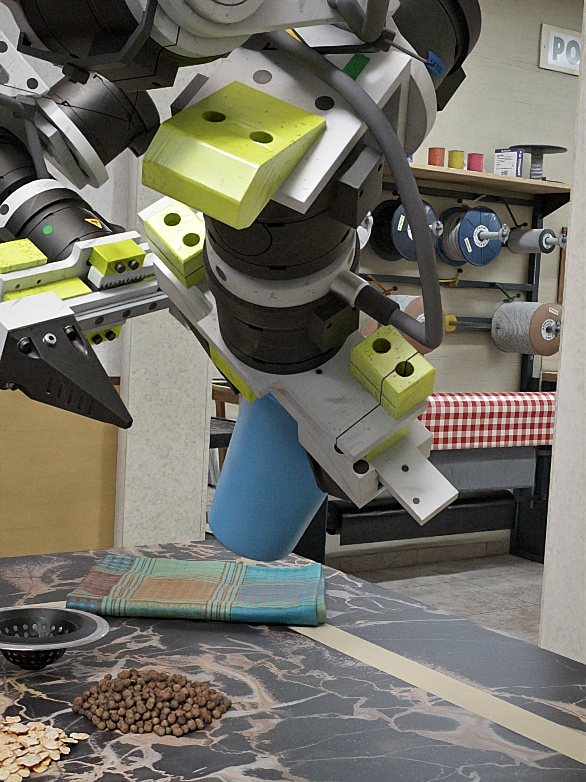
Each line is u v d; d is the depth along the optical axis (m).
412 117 0.436
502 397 4.996
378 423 0.479
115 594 1.077
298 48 0.398
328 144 0.391
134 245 0.669
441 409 4.777
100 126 0.709
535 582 5.122
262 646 0.983
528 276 5.566
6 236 0.671
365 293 0.442
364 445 0.475
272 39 0.403
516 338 5.276
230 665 0.929
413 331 0.434
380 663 0.954
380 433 0.477
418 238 0.405
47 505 1.941
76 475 1.965
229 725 0.801
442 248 5.165
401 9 0.430
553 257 5.659
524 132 5.471
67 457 1.953
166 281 0.550
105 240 0.662
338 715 0.831
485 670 0.950
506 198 5.384
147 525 2.013
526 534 5.605
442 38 0.441
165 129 0.369
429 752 0.772
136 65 0.349
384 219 4.896
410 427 0.502
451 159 4.926
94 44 0.360
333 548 5.067
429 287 0.416
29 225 0.672
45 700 0.830
